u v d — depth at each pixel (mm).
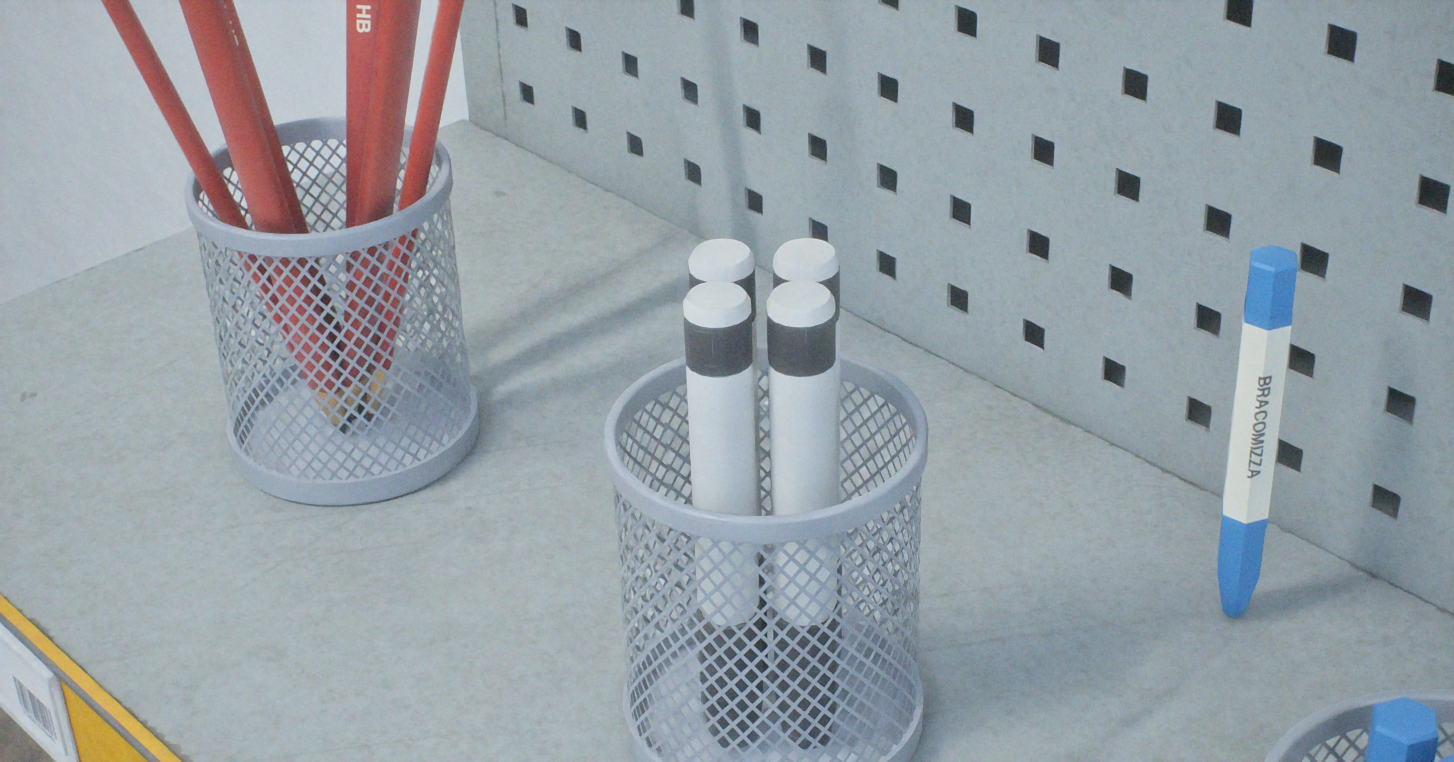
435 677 645
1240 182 651
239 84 628
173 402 773
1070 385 738
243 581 687
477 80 938
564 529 703
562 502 715
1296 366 717
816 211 801
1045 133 701
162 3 1231
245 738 626
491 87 933
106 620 673
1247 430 615
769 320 538
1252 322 598
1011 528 695
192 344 805
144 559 698
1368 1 594
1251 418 612
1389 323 630
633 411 589
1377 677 630
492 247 857
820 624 558
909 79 738
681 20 816
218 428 758
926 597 668
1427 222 607
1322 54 611
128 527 712
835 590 554
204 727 631
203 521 714
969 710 625
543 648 654
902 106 746
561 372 780
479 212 881
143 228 1371
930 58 727
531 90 935
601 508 712
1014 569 678
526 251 853
